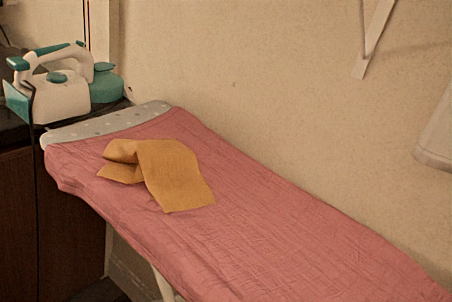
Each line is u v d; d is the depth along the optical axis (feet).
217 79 3.143
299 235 2.459
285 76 2.731
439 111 1.975
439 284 2.514
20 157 3.576
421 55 2.166
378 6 2.212
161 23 3.353
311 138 2.753
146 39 3.539
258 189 2.742
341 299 2.144
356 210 2.708
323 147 2.714
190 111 3.466
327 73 2.528
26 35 4.695
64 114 3.032
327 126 2.644
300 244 2.401
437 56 2.122
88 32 3.876
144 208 2.425
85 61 3.104
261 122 2.992
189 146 3.014
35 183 3.080
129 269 5.167
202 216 2.452
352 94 2.467
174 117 3.308
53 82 3.007
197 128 3.222
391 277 2.322
